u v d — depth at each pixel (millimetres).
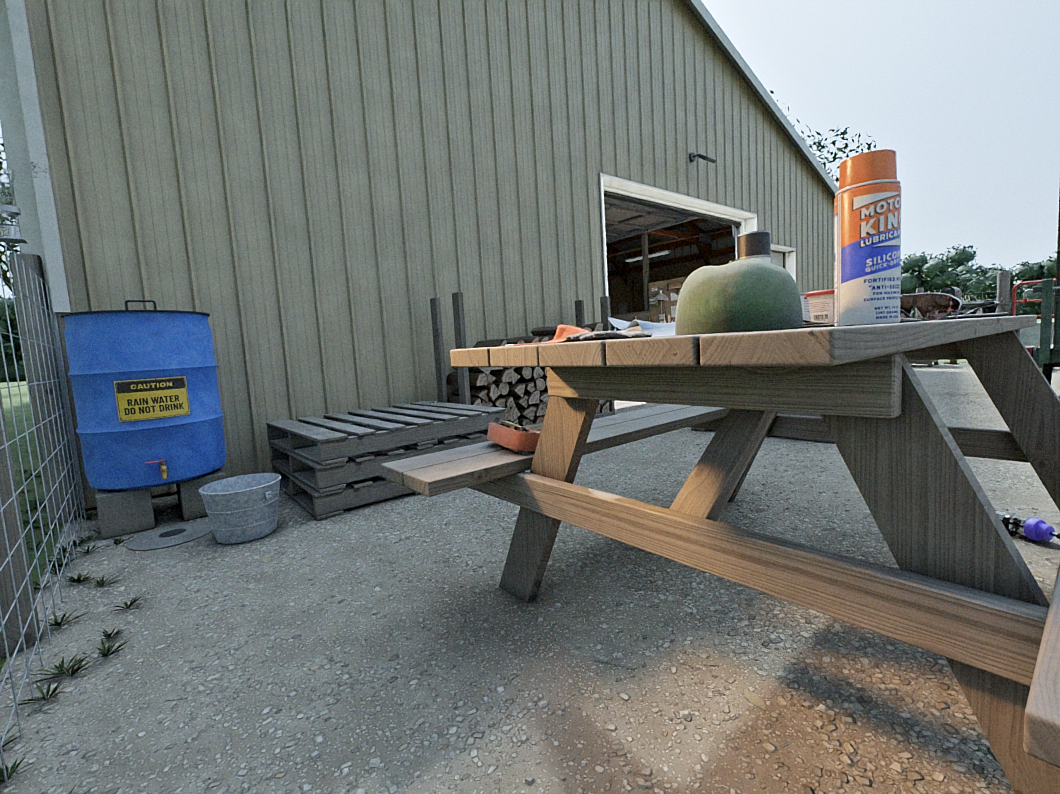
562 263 4741
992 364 1444
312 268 3267
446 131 3885
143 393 2159
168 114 2757
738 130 6794
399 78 3620
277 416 3169
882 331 552
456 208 3946
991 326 1027
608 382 1025
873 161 687
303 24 3187
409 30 3658
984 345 1453
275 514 2121
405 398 3739
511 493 1343
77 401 2158
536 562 1354
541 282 4575
